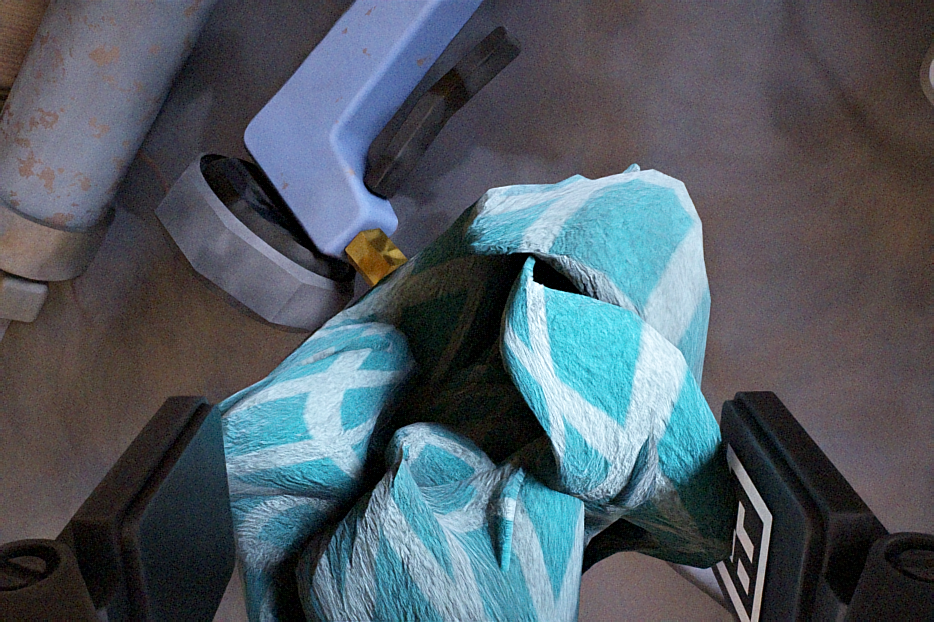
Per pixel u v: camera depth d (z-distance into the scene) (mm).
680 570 263
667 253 132
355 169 301
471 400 148
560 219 130
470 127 316
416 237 331
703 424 127
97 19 352
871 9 238
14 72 491
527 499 128
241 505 146
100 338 450
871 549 97
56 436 476
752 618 120
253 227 292
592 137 289
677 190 145
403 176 303
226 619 396
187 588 120
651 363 125
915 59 232
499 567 123
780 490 111
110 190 408
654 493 130
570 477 126
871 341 240
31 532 494
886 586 90
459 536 125
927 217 231
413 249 332
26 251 396
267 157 314
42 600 89
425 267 161
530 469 131
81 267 425
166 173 417
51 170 382
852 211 242
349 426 143
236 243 287
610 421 125
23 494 498
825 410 247
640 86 279
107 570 102
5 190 386
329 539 129
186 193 295
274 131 314
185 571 119
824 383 247
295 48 367
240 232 286
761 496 118
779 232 254
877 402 239
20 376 498
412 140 294
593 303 124
